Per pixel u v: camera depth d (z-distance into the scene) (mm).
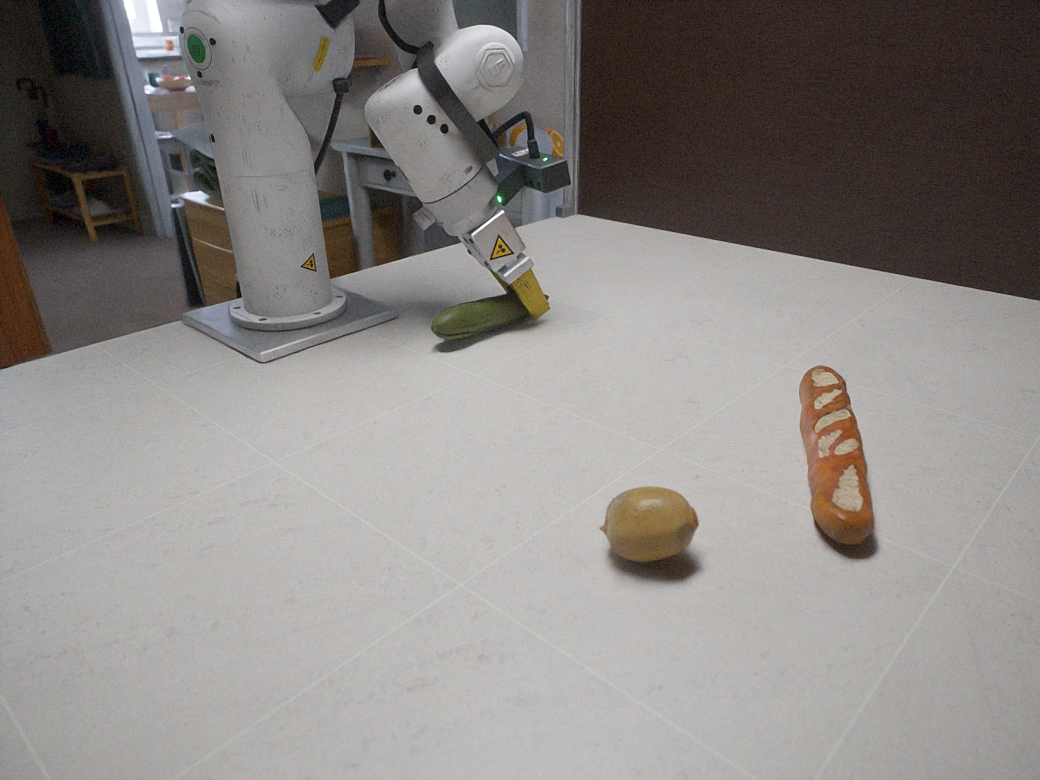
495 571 460
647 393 674
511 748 348
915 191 921
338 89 780
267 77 697
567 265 1026
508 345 777
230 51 674
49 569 468
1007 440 591
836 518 463
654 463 568
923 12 853
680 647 402
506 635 412
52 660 401
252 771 340
